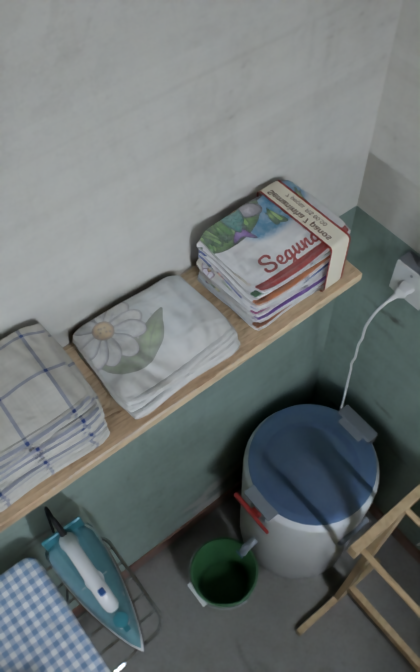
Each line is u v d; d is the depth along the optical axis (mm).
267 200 1055
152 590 2079
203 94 856
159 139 860
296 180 1150
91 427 879
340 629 1997
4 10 607
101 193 858
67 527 1247
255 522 1789
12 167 737
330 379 1919
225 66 847
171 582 2092
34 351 878
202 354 970
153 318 999
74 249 897
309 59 947
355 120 1142
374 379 1708
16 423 815
